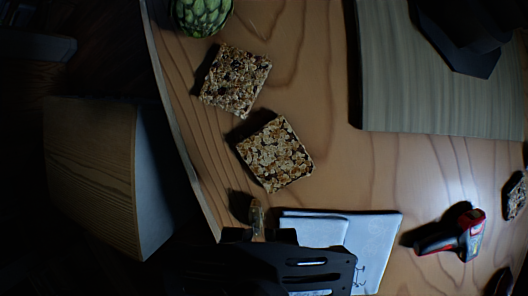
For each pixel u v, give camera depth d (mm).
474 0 129
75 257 1835
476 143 244
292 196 313
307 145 297
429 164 268
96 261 1740
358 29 244
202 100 301
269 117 299
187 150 329
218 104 287
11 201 2314
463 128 234
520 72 179
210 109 311
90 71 1475
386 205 291
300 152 279
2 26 493
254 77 273
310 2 259
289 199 314
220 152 320
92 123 607
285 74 285
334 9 255
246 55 271
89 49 1444
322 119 287
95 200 669
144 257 712
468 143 248
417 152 270
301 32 270
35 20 1060
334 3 253
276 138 281
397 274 306
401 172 279
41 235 2366
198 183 336
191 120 319
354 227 293
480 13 131
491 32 132
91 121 606
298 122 293
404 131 255
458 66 212
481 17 132
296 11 265
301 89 285
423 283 300
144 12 302
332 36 264
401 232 293
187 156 331
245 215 331
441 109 238
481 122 224
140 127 617
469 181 256
